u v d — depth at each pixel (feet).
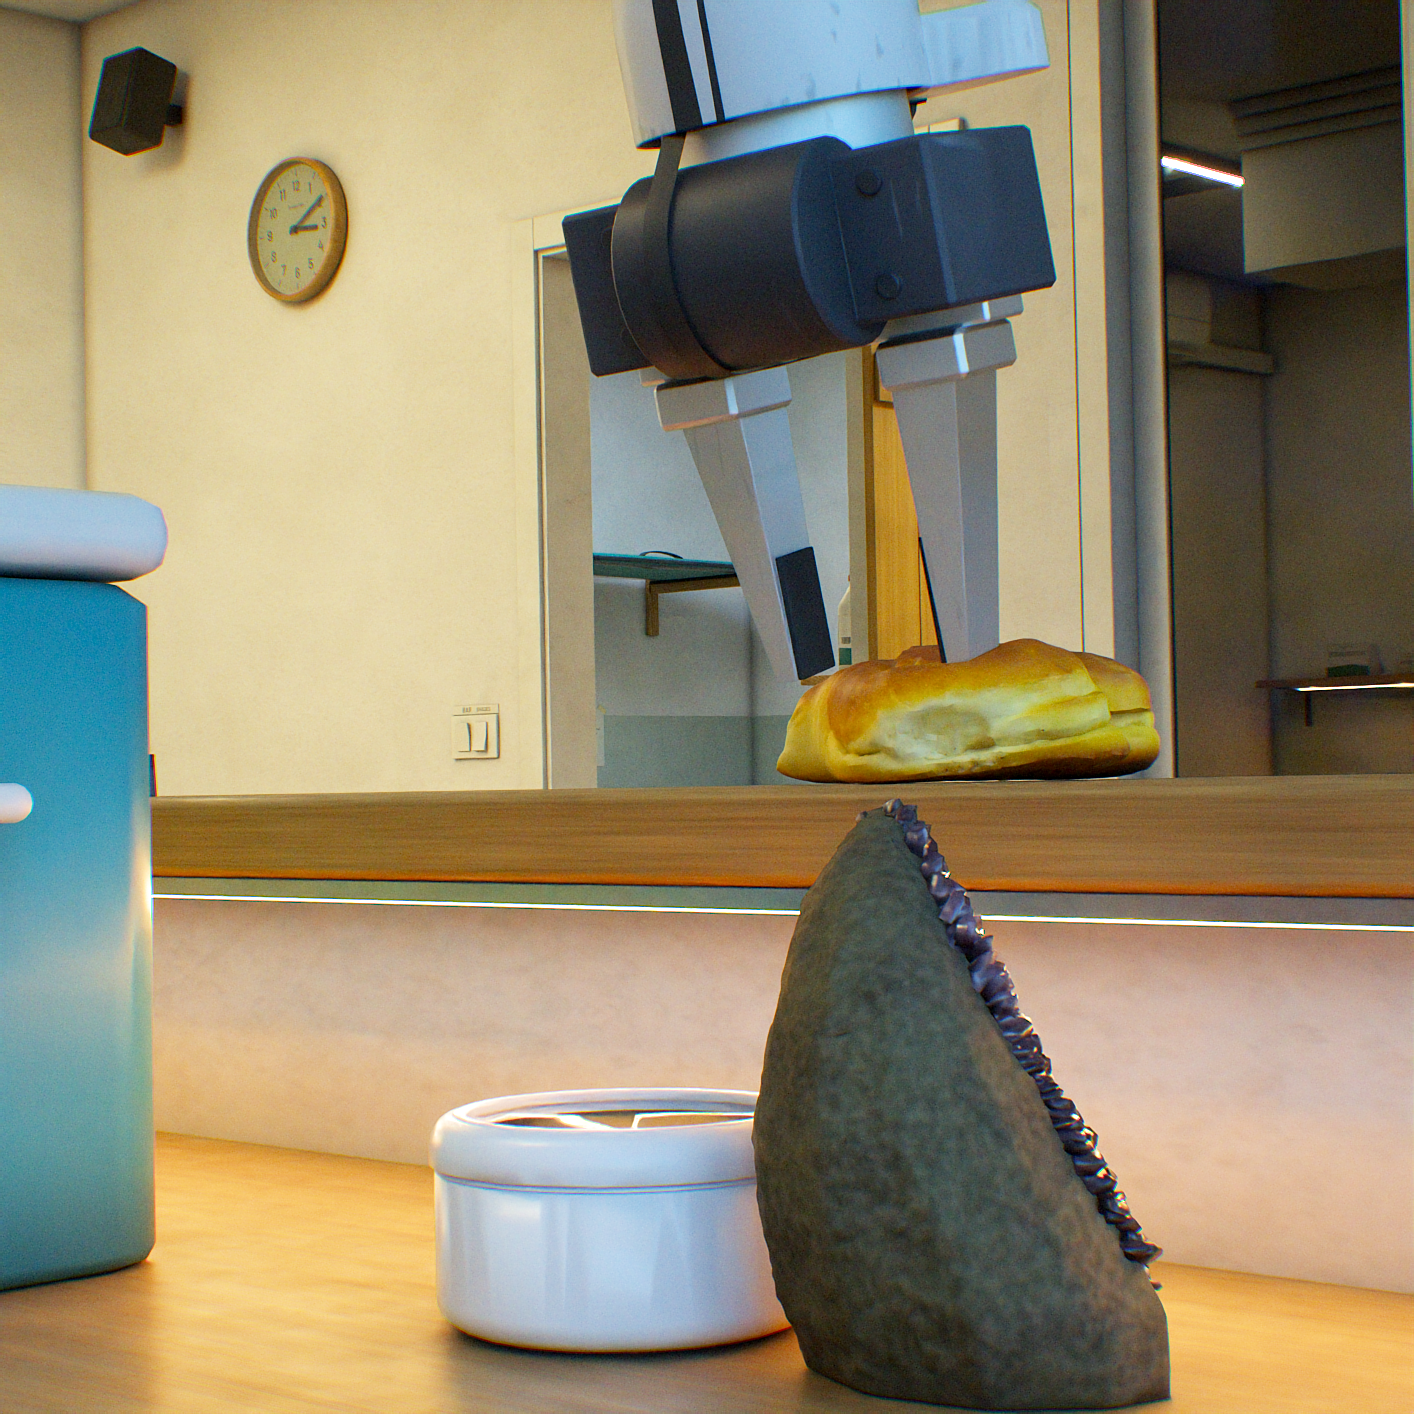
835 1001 2.186
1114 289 14.239
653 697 32.884
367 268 18.397
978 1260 2.098
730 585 31.889
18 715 2.721
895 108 2.132
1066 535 14.329
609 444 32.488
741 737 34.001
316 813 3.345
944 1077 2.146
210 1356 2.373
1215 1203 2.706
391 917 3.600
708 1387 2.213
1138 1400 2.125
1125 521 14.239
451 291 17.791
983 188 2.099
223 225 19.539
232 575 19.432
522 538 17.224
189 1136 3.888
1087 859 2.538
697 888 2.913
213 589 19.589
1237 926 2.690
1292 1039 2.646
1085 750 3.019
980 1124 2.140
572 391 17.330
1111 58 14.293
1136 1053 2.773
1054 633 14.379
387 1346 2.400
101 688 2.794
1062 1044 2.838
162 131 19.566
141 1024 2.828
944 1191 2.112
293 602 18.936
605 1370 2.285
